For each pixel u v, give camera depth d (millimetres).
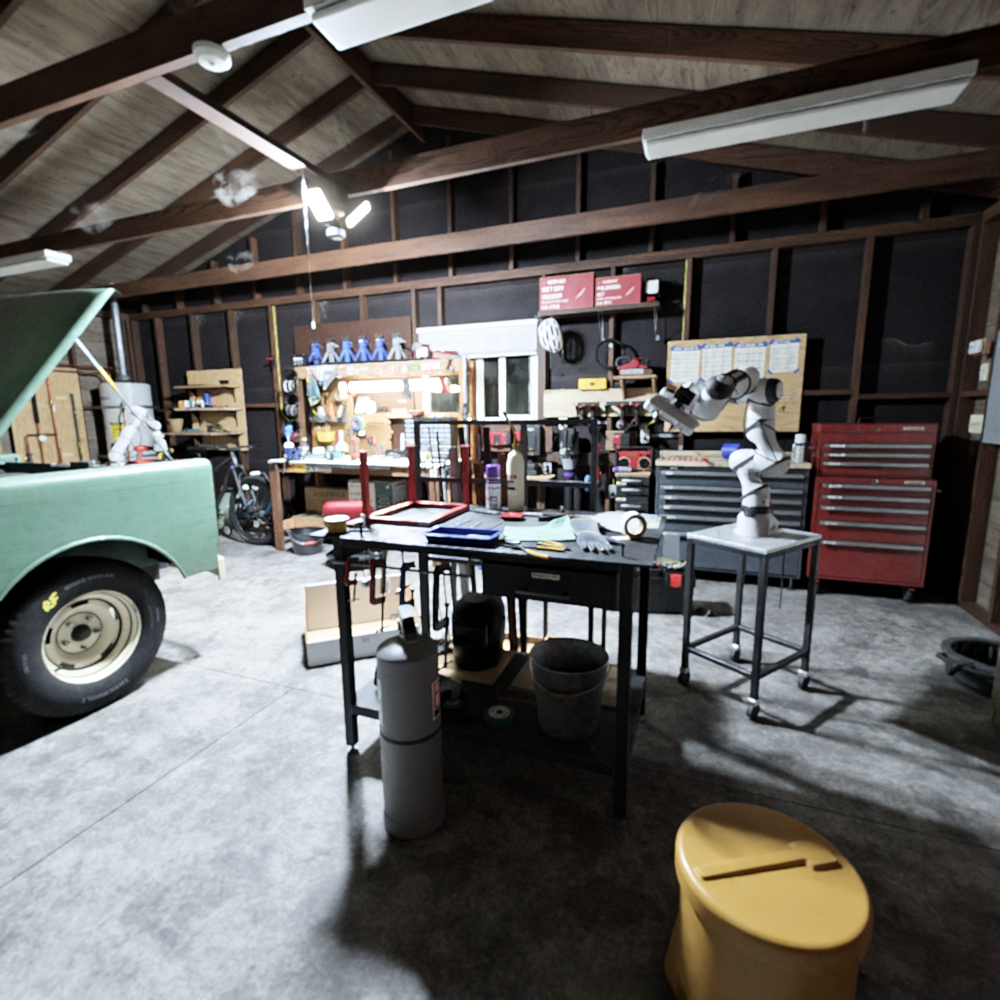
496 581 1686
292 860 1570
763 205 3359
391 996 1201
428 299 5147
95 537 2286
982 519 3404
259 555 5016
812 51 2601
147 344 6658
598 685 1724
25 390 2111
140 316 6502
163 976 1252
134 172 4347
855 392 3909
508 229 3980
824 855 1083
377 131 4792
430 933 1344
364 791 1852
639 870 1521
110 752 2089
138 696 2504
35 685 2134
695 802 1782
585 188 4456
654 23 2837
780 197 3320
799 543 2266
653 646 2967
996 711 2206
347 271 5372
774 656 2831
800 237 3882
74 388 6034
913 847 1592
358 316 5467
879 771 1926
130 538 2420
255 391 6135
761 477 3801
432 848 1606
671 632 3152
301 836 1658
